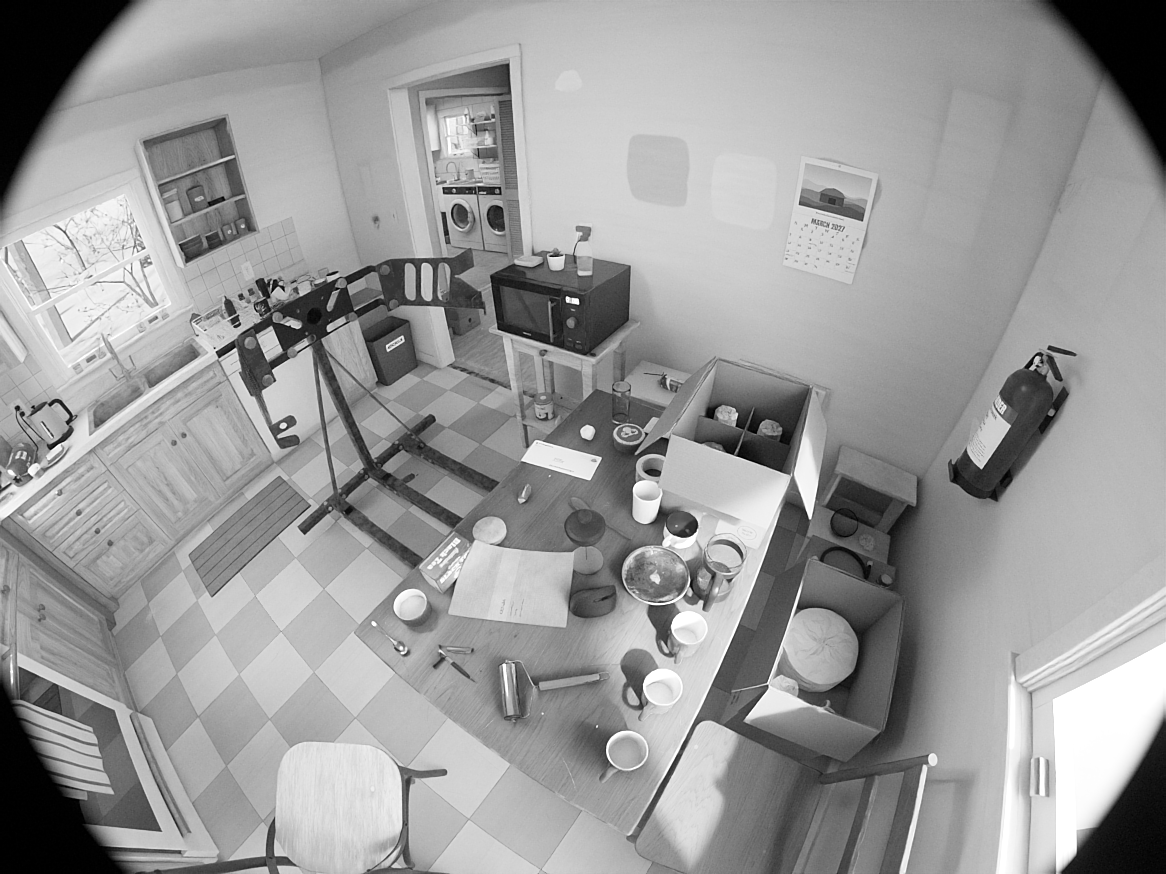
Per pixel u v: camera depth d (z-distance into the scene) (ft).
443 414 9.096
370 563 6.259
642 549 3.581
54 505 3.729
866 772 2.264
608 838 3.518
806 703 2.949
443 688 2.739
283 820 2.397
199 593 5.484
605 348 5.920
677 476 3.398
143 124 4.061
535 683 2.801
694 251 5.454
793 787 2.785
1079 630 1.425
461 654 2.951
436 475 7.730
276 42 4.363
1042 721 1.476
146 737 3.103
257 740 3.934
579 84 4.657
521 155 5.760
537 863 3.290
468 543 3.433
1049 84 1.962
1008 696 1.739
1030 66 1.978
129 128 3.889
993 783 1.487
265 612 5.418
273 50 4.693
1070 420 2.147
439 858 3.245
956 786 1.808
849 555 5.109
